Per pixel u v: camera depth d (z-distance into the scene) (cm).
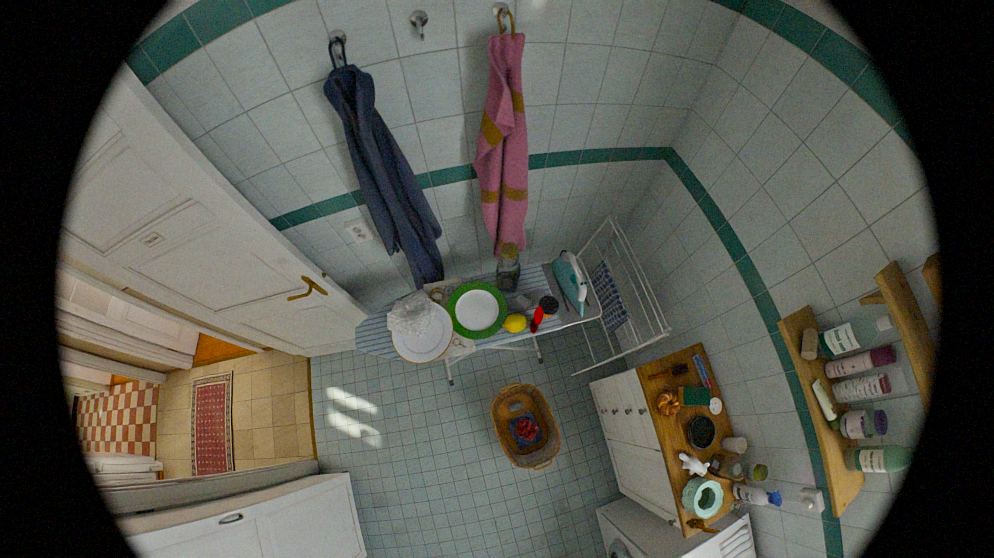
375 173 66.4
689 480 85.7
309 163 69.9
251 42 34.0
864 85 23.3
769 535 64.8
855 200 36.1
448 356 104.9
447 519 147.1
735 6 41.8
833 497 33.8
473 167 92.5
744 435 85.9
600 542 139.0
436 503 151.4
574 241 160.0
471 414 176.2
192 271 68.9
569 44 56.6
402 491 153.7
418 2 40.7
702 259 101.0
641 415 112.7
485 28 49.8
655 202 122.5
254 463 151.9
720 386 100.2
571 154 96.3
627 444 130.6
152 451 138.9
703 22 48.6
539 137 86.2
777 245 64.4
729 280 88.5
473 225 123.8
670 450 91.5
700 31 51.5
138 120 24.1
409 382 184.2
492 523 146.5
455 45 52.4
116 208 34.8
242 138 52.9
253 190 69.0
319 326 140.8
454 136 78.5
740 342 87.0
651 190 122.7
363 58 48.8
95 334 85.9
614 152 98.8
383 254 125.0
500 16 46.4
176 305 86.7
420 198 86.0
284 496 88.6
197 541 41.3
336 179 79.2
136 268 55.0
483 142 73.0
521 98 61.6
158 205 42.4
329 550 98.8
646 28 52.3
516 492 155.2
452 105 68.3
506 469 161.5
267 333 134.3
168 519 39.7
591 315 114.2
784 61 40.1
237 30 30.2
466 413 176.4
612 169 108.1
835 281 46.4
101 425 134.6
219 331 141.1
